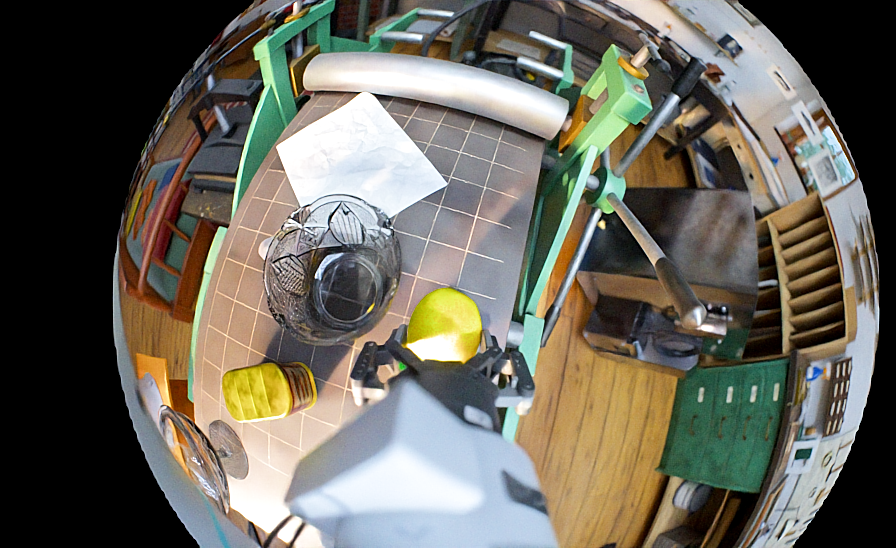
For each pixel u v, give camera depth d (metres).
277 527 0.080
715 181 1.796
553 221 0.411
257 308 0.275
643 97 0.240
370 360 0.212
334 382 0.292
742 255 0.671
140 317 0.498
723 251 0.729
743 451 0.803
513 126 0.433
